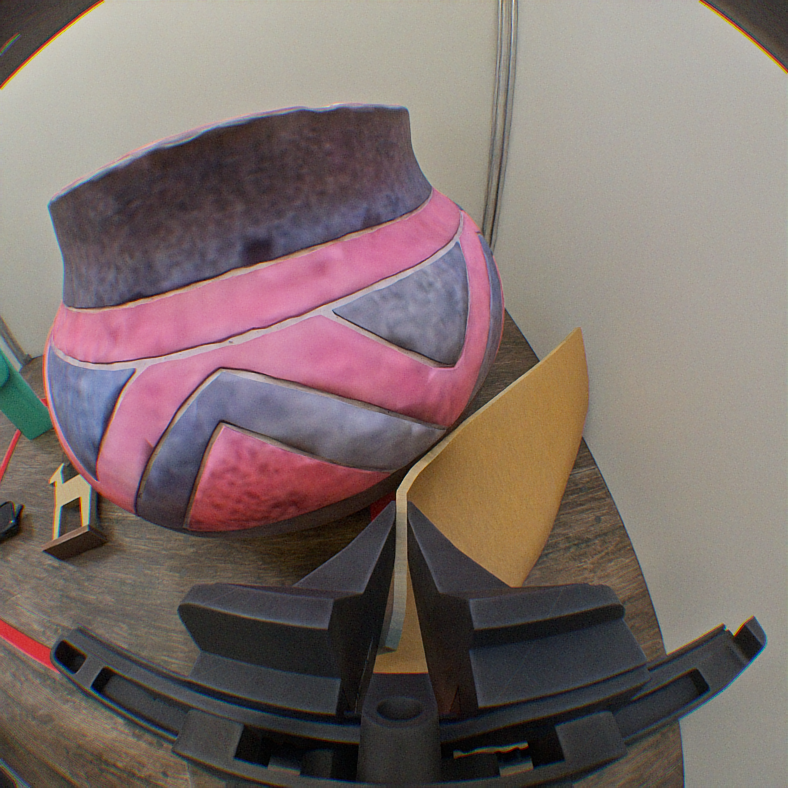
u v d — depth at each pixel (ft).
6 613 0.398
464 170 1.248
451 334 0.411
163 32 0.478
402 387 0.374
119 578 0.655
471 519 0.535
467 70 0.877
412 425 0.401
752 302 0.338
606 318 0.818
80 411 0.282
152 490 0.310
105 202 0.221
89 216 0.226
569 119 0.693
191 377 0.286
